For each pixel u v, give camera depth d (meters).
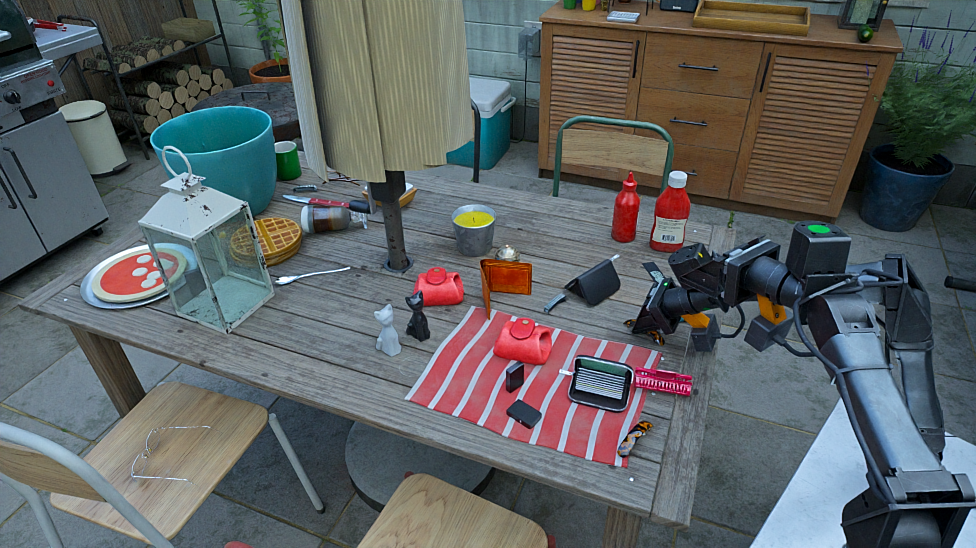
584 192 3.275
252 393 2.179
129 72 3.461
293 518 1.788
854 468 1.191
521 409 1.128
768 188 2.942
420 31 1.088
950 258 2.736
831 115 2.659
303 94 1.130
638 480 1.020
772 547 1.068
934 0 2.659
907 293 0.957
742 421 2.036
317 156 1.187
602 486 1.012
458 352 1.267
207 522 1.782
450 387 1.191
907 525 0.666
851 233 2.918
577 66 2.968
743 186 2.980
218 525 1.774
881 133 3.027
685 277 0.994
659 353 1.251
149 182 3.465
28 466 1.064
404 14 1.063
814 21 2.725
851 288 0.810
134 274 1.480
